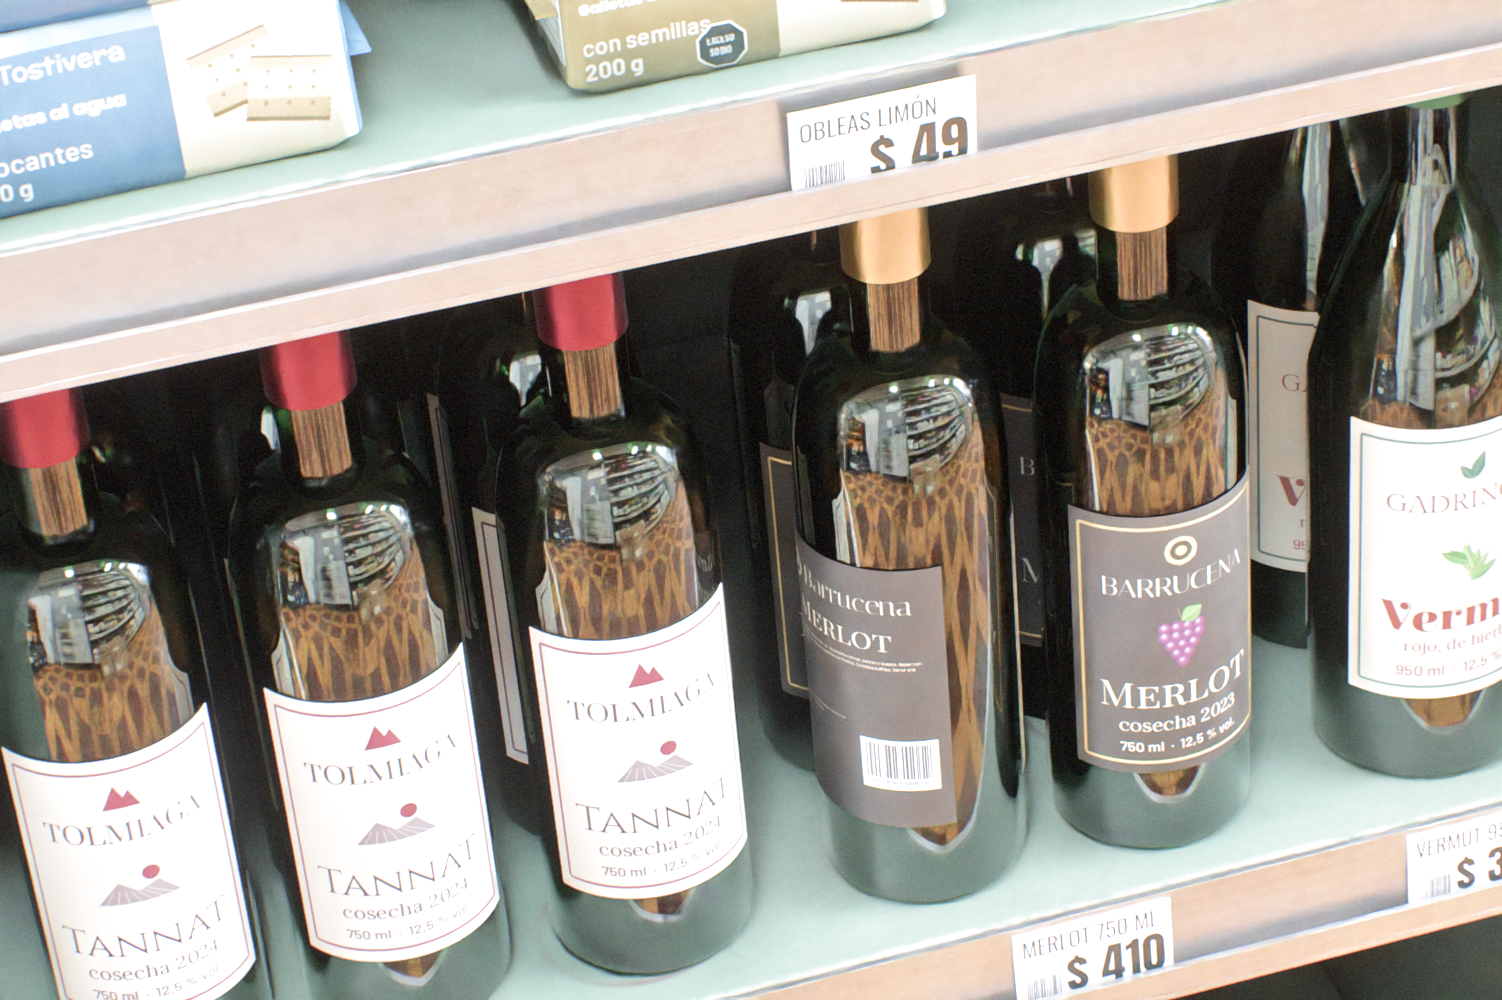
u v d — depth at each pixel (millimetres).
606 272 1164
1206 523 1315
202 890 1279
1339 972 1837
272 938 1387
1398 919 1403
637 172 1159
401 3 1231
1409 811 1400
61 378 1129
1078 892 1376
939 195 1185
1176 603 1328
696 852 1327
